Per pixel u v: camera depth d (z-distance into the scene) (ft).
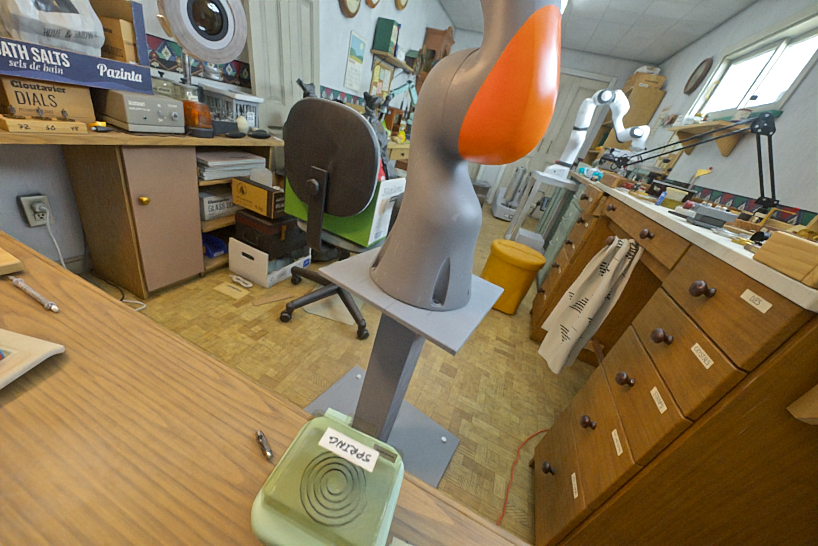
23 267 1.363
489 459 3.566
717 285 1.872
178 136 3.853
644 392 2.110
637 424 2.048
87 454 0.844
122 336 1.204
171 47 4.631
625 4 8.759
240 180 4.822
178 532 0.750
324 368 4.166
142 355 1.152
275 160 6.430
